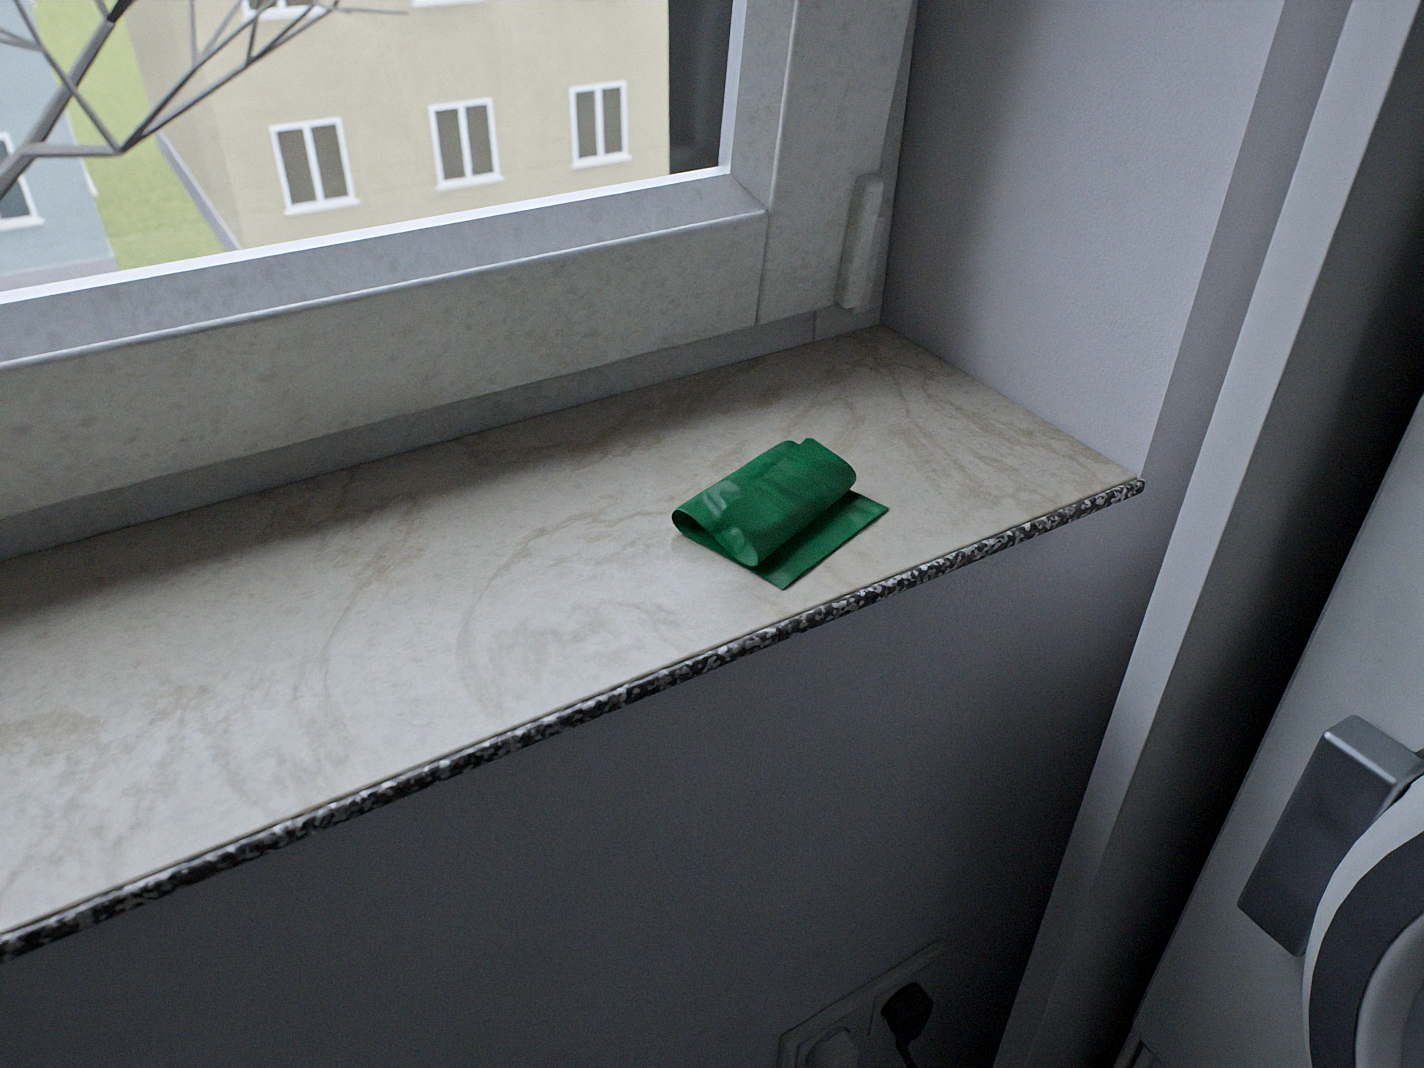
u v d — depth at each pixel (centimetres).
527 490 60.7
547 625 51.5
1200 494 50.8
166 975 43.0
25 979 39.4
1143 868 69.8
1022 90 62.4
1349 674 52.5
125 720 46.0
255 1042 47.8
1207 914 65.6
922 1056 96.2
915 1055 95.1
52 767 43.8
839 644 55.9
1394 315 48.0
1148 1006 72.9
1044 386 67.9
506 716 46.7
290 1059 49.7
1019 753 74.3
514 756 47.2
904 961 82.3
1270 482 50.1
